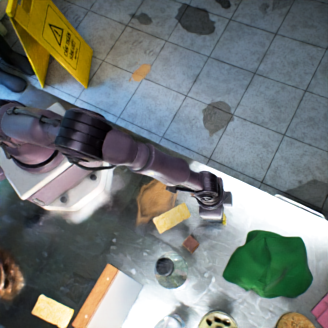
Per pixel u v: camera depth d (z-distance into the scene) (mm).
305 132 1834
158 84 2048
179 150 1873
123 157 510
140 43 2174
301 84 1943
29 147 759
